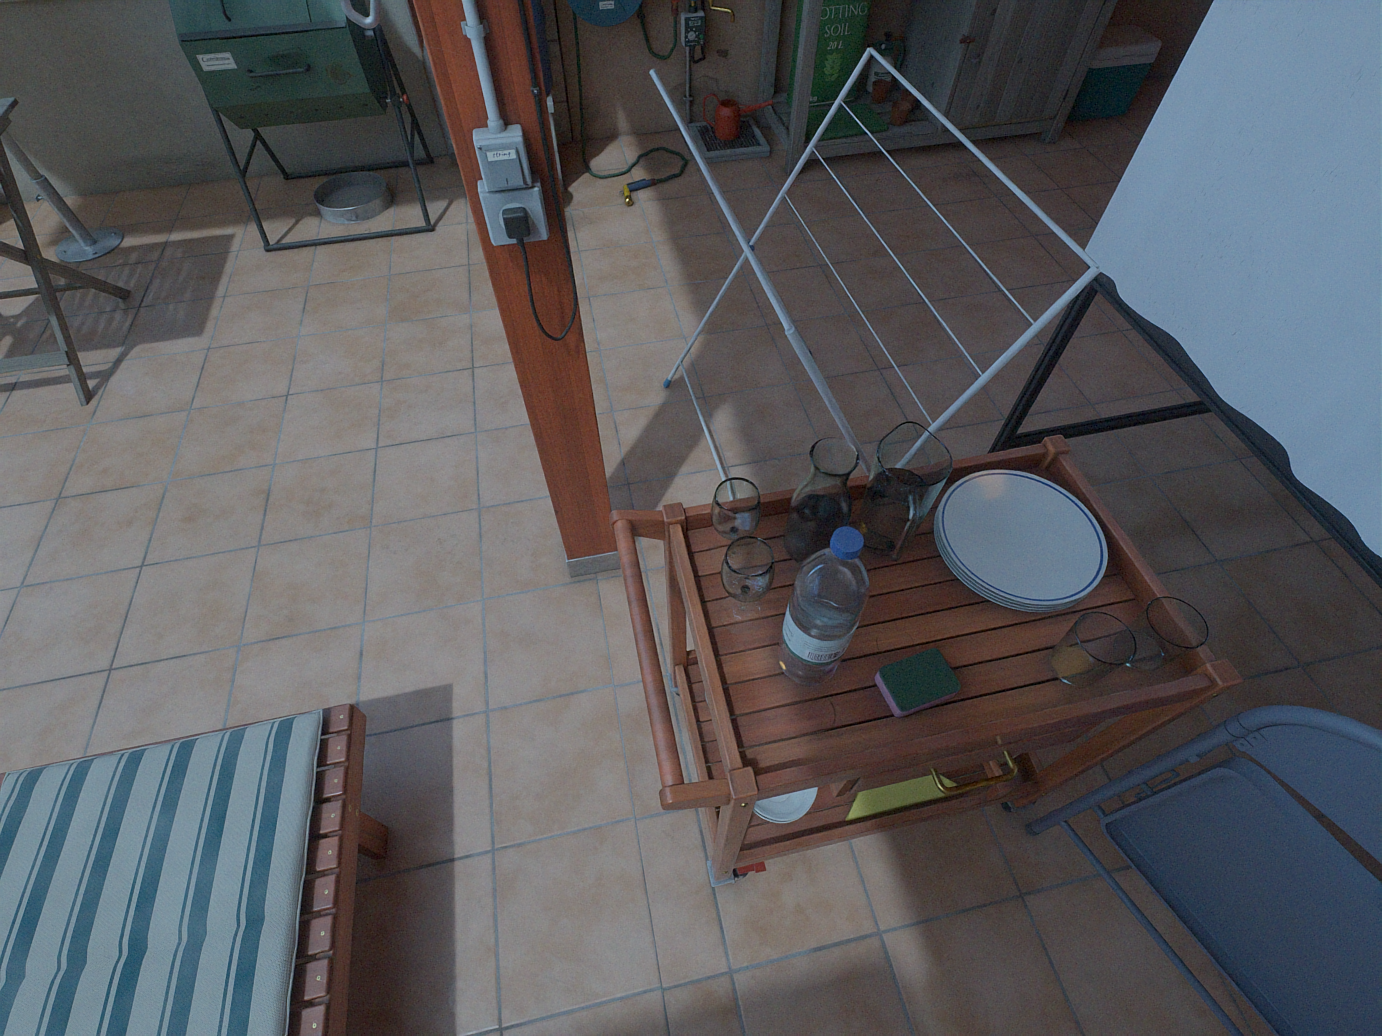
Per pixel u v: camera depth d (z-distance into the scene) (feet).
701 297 8.812
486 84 2.915
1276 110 3.390
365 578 6.338
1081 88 11.211
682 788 2.656
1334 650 5.832
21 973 3.525
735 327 8.448
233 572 6.389
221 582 6.325
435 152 11.038
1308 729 2.831
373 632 6.008
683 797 2.635
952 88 10.058
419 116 10.573
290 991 3.520
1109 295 4.777
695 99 11.237
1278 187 3.488
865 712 3.044
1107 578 3.444
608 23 9.517
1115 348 8.158
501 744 5.414
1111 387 7.763
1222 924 3.755
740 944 4.602
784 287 8.923
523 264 3.692
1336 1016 3.331
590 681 5.721
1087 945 4.583
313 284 9.046
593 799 5.162
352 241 9.640
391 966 4.545
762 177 10.595
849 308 8.652
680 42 10.523
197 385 7.907
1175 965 4.127
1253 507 6.740
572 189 10.429
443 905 4.754
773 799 4.456
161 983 3.485
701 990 4.453
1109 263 4.601
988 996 4.422
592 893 4.790
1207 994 4.021
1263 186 3.549
